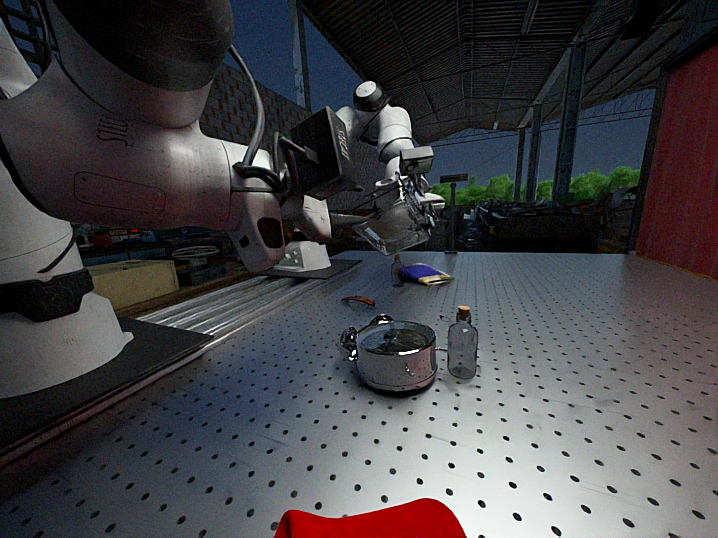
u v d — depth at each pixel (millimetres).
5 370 320
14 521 218
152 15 146
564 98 10345
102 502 229
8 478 256
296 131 243
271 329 555
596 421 283
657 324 483
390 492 224
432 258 1203
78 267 376
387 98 833
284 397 347
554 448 255
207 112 4664
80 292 368
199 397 356
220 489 234
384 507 213
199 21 161
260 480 240
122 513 219
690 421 276
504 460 246
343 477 239
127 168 185
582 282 745
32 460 274
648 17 5186
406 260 1192
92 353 375
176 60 165
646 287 676
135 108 200
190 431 300
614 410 296
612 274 804
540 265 963
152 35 152
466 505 211
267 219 253
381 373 333
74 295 360
